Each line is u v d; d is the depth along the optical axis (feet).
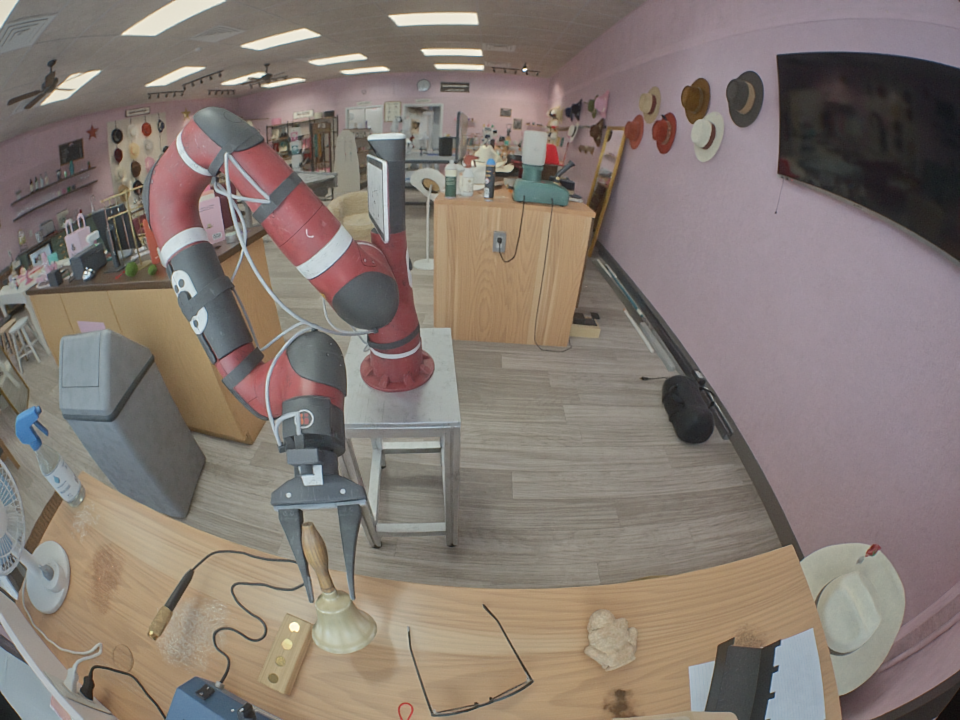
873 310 2.573
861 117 1.938
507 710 1.000
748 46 3.923
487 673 1.158
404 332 2.871
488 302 7.397
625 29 9.412
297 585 1.416
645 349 8.042
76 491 1.274
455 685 1.101
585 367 7.316
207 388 4.215
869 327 2.647
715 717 0.463
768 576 1.404
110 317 3.562
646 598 1.447
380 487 4.658
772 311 4.669
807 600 1.175
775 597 1.272
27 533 1.887
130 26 4.225
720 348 6.183
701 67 5.697
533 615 1.414
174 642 0.915
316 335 1.556
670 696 0.959
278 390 1.495
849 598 1.011
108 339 2.546
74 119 8.772
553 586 3.577
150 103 15.158
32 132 5.697
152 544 1.331
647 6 7.339
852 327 2.954
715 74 5.263
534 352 7.678
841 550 1.518
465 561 3.839
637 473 5.031
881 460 2.211
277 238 1.606
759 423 4.807
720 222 6.101
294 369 1.421
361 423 2.662
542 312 7.482
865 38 1.344
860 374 2.776
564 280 7.067
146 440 3.079
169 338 3.761
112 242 3.139
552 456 5.319
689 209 7.298
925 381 1.693
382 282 2.022
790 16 2.525
